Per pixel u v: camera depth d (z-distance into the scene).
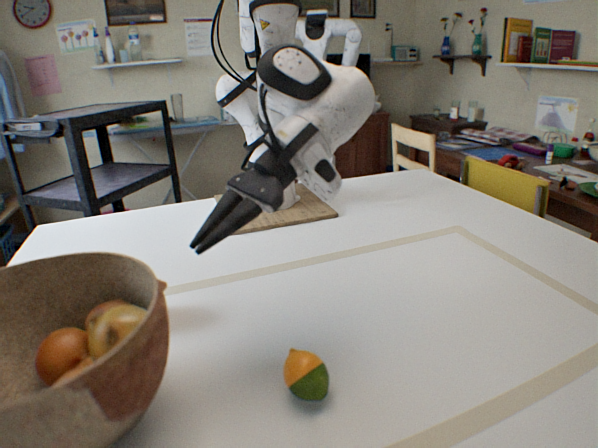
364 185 1.282
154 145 2.792
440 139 2.226
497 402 0.442
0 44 2.171
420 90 3.243
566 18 1.834
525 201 1.249
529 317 0.594
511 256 0.787
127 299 0.496
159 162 2.852
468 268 0.751
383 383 0.486
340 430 0.422
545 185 1.154
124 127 2.480
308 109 0.500
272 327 0.604
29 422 0.250
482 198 1.130
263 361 0.533
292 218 0.997
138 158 2.786
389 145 3.504
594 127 1.822
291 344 0.565
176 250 0.871
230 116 2.637
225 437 0.416
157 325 0.363
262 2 0.584
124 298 0.498
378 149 3.026
